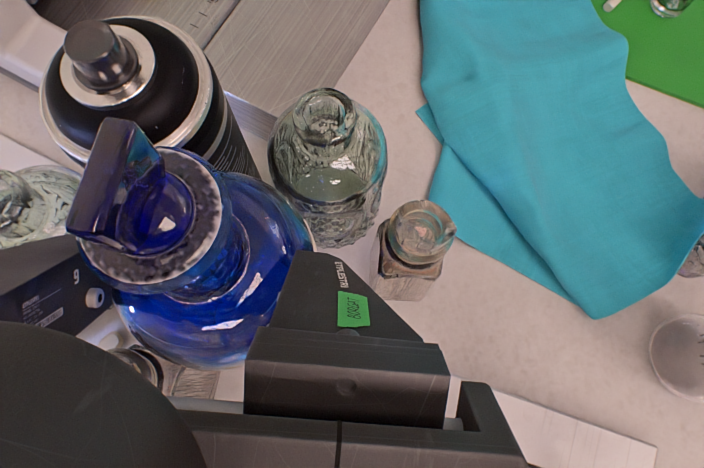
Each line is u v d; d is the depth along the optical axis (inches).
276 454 2.90
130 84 6.91
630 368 12.17
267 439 2.87
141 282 4.59
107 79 6.46
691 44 14.39
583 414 11.89
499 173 12.36
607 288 12.25
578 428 11.34
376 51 14.48
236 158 8.92
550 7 14.62
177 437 2.71
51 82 6.80
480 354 12.25
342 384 3.30
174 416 2.78
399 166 13.54
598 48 13.71
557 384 12.07
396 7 14.88
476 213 12.90
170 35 7.10
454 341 12.33
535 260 12.81
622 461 11.16
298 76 12.12
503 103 12.49
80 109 6.64
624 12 14.67
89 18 12.53
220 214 4.77
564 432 11.31
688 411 11.92
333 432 2.96
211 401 3.51
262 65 12.19
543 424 11.36
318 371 3.24
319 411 3.32
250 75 12.12
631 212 13.07
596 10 14.68
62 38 11.84
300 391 3.28
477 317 12.48
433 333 12.37
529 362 12.20
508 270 12.80
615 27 14.53
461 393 3.61
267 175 13.46
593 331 12.40
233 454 2.90
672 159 13.62
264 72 12.14
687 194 13.20
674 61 14.24
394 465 2.91
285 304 4.76
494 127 12.37
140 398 2.64
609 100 14.02
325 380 3.26
